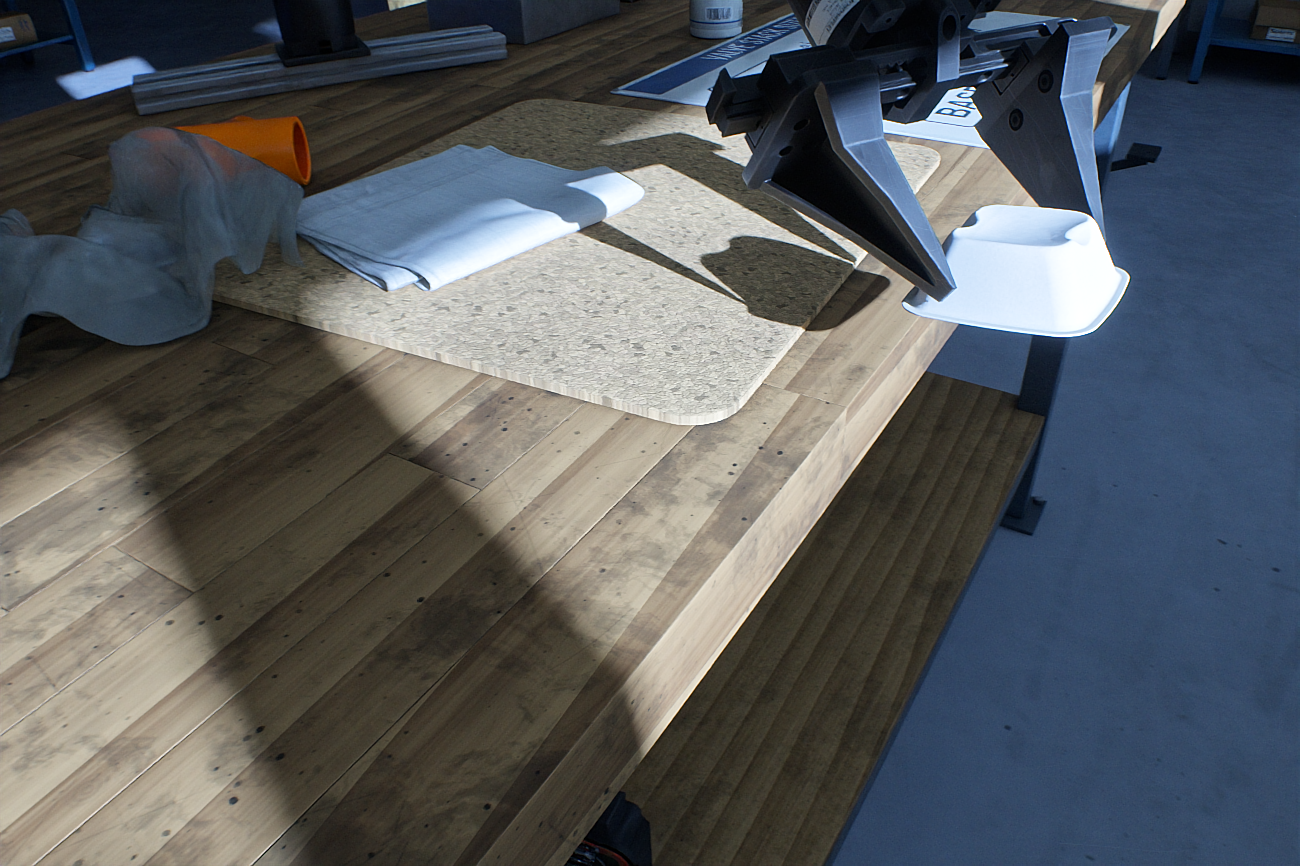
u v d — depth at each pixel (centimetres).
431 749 23.5
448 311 42.1
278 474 33.2
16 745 23.8
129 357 40.6
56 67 478.8
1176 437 179.3
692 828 91.8
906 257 32.9
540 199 50.6
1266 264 240.9
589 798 25.3
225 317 43.4
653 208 51.4
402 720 24.3
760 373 37.0
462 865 20.9
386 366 39.1
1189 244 251.9
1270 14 366.4
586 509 31.1
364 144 63.9
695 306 41.8
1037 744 123.8
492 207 49.9
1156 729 124.8
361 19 100.4
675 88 71.9
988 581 149.3
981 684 132.5
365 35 93.4
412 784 22.7
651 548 29.5
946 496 132.6
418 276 43.9
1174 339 210.0
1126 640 138.0
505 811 22.0
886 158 31.5
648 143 60.6
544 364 38.1
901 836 113.8
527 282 44.3
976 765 121.6
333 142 64.6
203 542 30.3
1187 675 132.1
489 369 38.1
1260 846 110.1
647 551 29.4
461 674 25.5
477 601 27.8
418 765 23.1
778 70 30.5
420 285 44.0
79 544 30.4
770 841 90.4
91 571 29.3
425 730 24.0
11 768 23.2
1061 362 142.3
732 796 94.6
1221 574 148.5
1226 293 227.9
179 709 24.7
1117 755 121.8
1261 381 194.8
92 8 626.1
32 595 28.4
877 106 31.0
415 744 23.7
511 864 22.4
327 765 23.2
